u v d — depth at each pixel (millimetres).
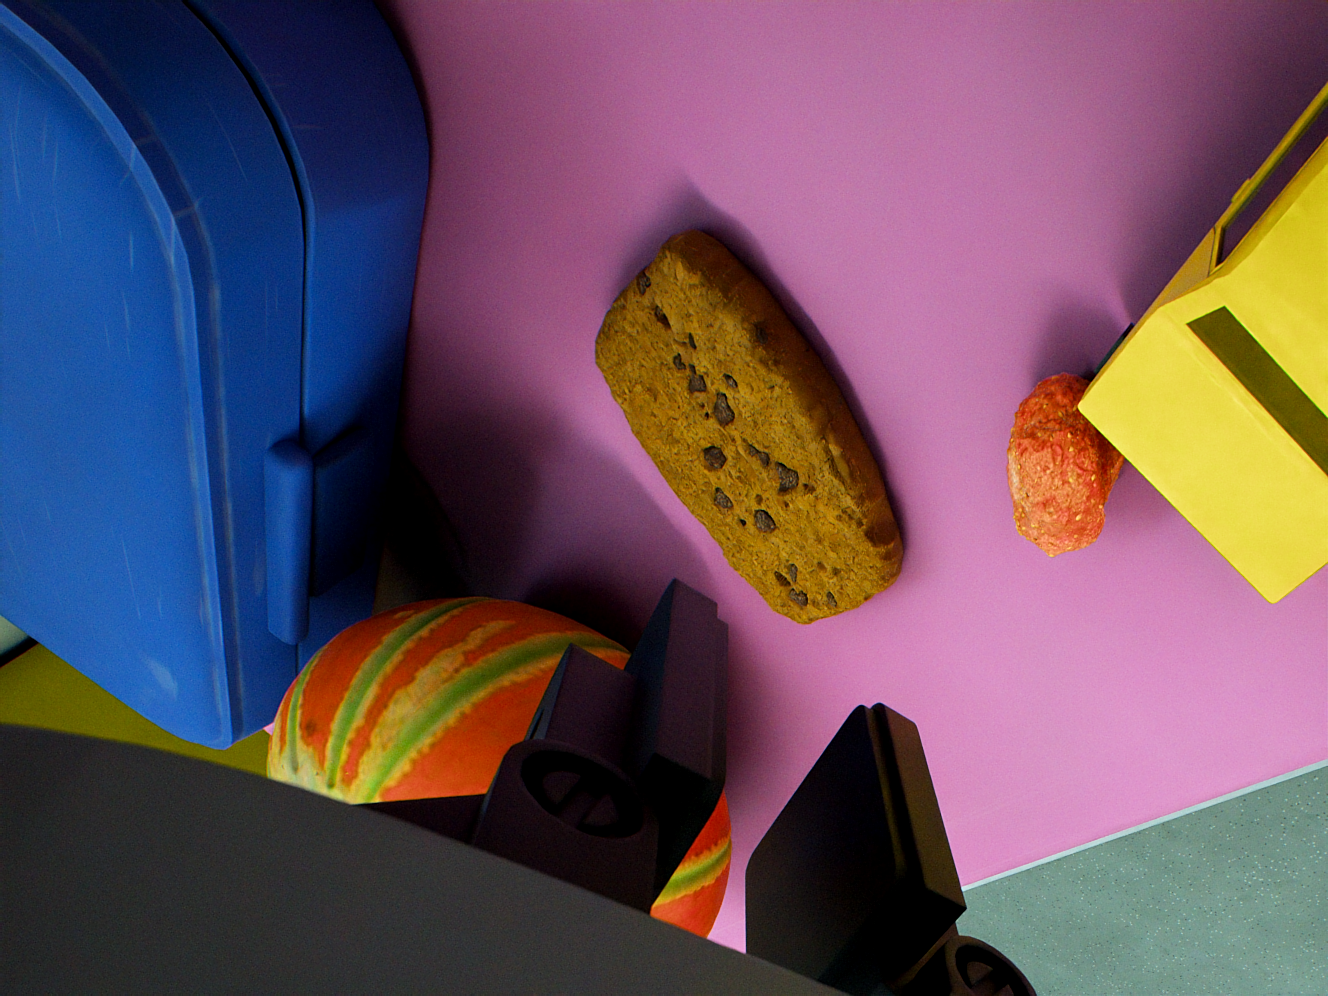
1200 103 140
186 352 170
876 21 148
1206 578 193
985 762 257
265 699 285
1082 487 168
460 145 190
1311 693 203
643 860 69
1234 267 117
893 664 245
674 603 96
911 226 168
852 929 93
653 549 249
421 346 231
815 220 173
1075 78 143
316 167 164
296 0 159
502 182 192
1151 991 1469
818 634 248
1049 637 219
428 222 205
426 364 235
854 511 203
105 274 157
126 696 281
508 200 194
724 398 193
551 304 208
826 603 223
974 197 161
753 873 126
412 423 251
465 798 70
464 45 175
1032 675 229
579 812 71
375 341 214
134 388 176
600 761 74
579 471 240
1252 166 143
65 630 264
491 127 184
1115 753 237
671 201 181
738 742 294
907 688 249
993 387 183
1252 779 226
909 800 99
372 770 221
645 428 207
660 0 157
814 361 190
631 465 232
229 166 152
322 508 229
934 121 155
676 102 168
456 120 186
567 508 251
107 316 163
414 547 287
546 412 230
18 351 181
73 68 135
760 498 209
